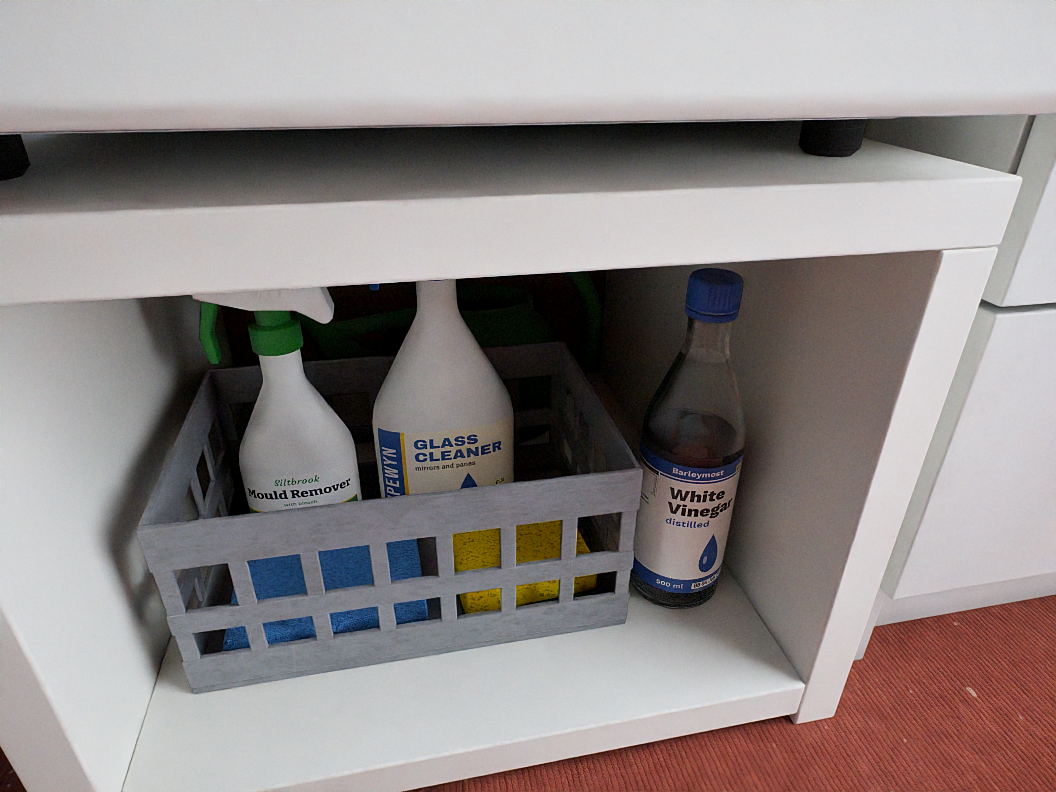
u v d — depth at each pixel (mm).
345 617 436
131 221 220
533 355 564
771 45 211
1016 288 333
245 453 478
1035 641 509
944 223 285
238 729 396
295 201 232
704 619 473
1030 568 448
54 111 181
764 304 434
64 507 334
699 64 209
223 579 492
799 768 421
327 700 414
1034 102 241
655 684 426
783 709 434
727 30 206
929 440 345
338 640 419
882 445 340
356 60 189
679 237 263
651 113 216
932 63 225
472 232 245
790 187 263
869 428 347
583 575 437
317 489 492
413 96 197
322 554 486
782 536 438
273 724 399
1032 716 454
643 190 252
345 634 420
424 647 437
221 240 228
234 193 241
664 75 209
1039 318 345
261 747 387
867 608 402
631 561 439
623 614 462
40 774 327
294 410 467
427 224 240
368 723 401
